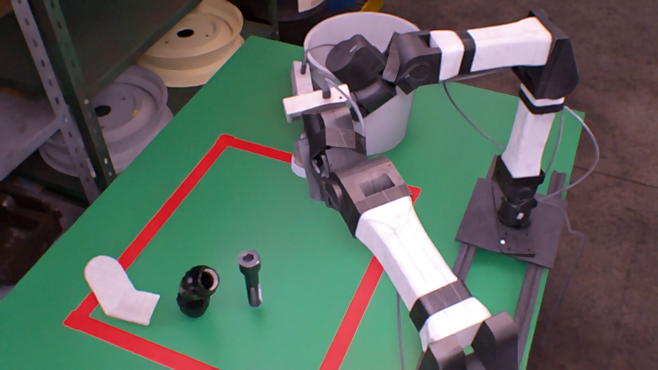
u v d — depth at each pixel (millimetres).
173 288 1281
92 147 1633
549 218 1355
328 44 1008
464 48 983
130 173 1516
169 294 1271
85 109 1554
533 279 1258
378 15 1543
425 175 1502
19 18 1295
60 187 1845
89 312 1242
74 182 1843
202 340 1197
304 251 1345
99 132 1626
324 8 2864
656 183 2526
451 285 652
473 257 1320
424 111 1670
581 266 2242
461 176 1499
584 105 2877
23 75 1596
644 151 2658
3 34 1731
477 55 1000
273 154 1558
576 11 3449
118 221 1409
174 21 1802
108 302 1254
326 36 1542
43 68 1392
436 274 662
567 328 2066
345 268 1312
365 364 1159
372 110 1028
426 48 980
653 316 2096
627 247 2300
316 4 2786
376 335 1201
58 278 1301
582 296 2153
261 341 1194
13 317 1236
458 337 641
